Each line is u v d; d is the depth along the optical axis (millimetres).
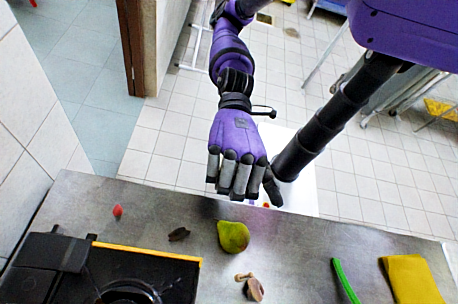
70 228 572
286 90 2370
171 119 1885
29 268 454
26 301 420
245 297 589
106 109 1792
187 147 1797
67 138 706
